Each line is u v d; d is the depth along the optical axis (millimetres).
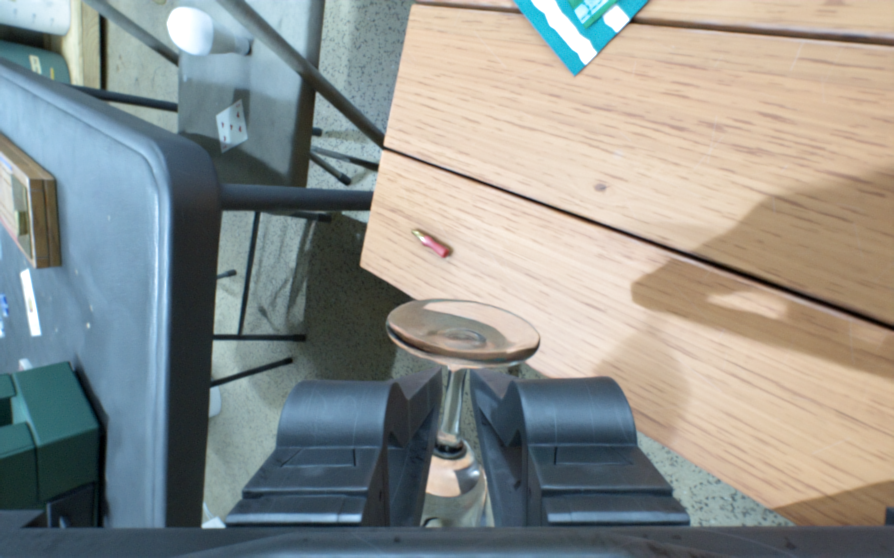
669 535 55
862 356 156
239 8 463
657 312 197
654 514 58
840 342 159
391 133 284
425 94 263
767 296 171
